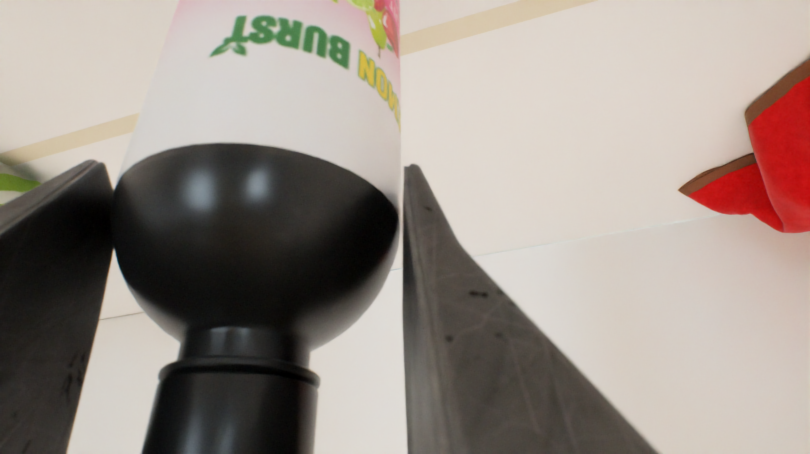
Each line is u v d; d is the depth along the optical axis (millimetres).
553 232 449
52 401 79
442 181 378
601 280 435
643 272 426
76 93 294
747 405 357
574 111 315
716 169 368
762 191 352
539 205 410
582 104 310
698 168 370
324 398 469
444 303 57
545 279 452
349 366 476
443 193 392
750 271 399
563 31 263
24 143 332
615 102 309
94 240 88
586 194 397
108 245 92
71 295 82
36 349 75
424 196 80
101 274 90
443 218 74
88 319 87
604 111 316
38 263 75
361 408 452
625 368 395
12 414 71
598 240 453
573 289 439
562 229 445
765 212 345
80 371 85
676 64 284
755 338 375
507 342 52
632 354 398
